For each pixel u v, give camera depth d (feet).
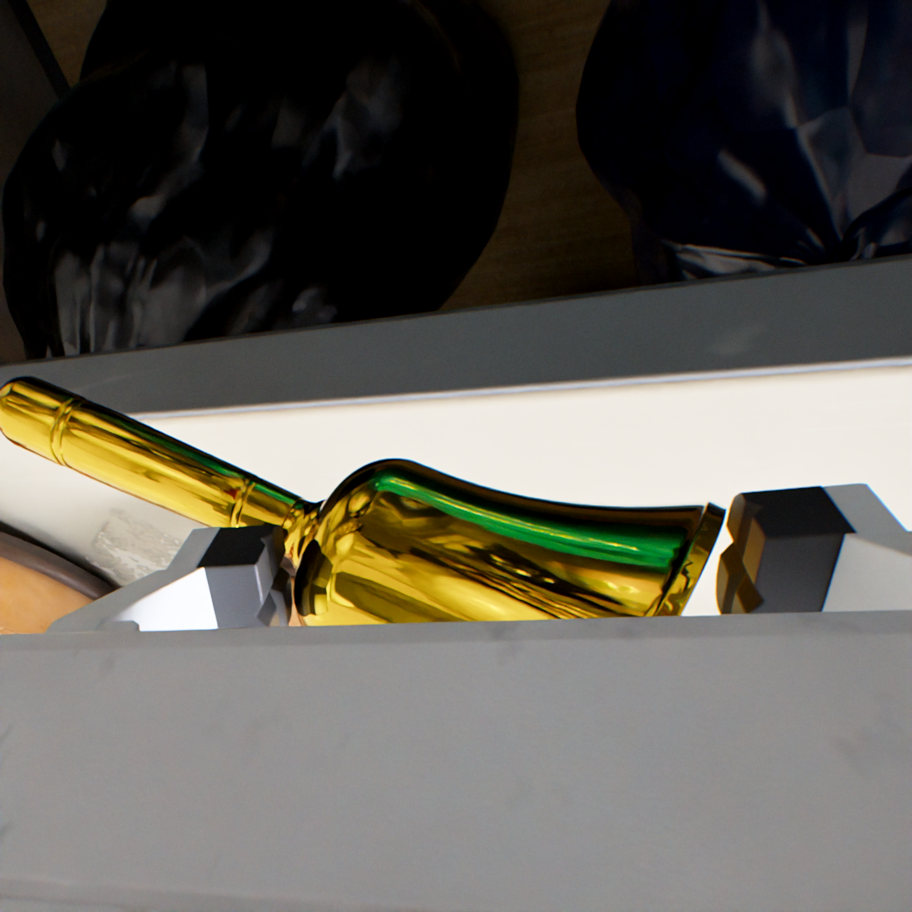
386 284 2.033
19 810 0.223
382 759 0.211
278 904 0.184
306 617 0.432
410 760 0.209
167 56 1.747
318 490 0.750
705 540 0.337
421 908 0.173
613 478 0.626
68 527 0.957
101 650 0.283
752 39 1.271
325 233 1.848
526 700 0.219
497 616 0.369
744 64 1.291
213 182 1.746
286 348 0.693
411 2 1.797
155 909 0.197
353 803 0.201
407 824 0.192
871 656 0.207
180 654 0.271
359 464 0.700
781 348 0.509
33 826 0.217
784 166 1.290
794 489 0.346
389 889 0.178
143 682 0.262
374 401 0.633
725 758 0.189
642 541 0.349
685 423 0.559
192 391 0.717
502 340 0.602
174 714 0.245
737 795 0.180
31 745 0.246
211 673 0.258
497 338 0.605
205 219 1.730
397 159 1.869
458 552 0.380
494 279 2.834
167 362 0.749
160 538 0.916
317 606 0.419
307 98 1.761
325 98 1.772
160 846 0.202
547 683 0.223
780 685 0.205
